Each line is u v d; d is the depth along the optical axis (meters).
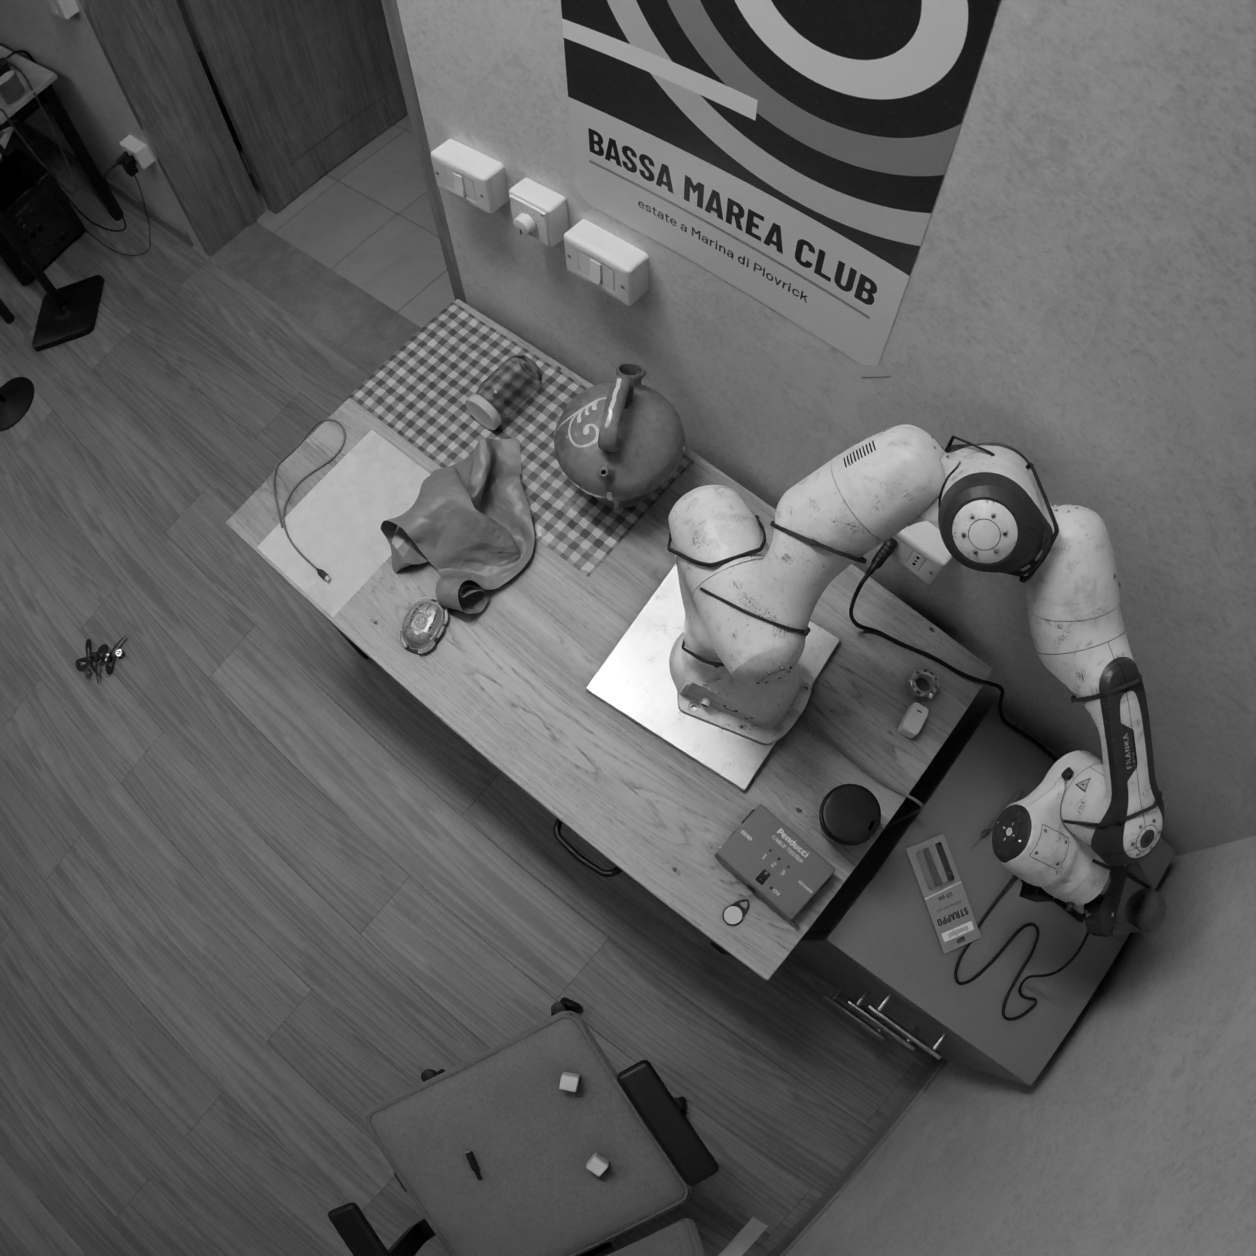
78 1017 1.927
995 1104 1.473
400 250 2.720
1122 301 0.762
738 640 1.067
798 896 1.300
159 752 2.176
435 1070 1.926
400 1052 1.939
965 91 0.692
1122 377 0.838
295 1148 1.845
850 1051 1.941
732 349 1.306
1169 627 1.081
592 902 2.066
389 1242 1.770
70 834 2.094
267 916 2.042
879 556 1.327
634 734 1.425
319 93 2.552
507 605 1.497
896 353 1.070
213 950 2.008
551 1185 1.436
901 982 1.384
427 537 1.484
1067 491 1.040
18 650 2.269
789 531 1.020
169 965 1.990
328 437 1.608
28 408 2.555
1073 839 1.036
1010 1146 1.291
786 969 2.010
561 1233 1.402
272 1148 1.841
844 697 1.444
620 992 1.995
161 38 1.956
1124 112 0.596
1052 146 0.679
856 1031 1.957
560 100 1.069
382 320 2.619
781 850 1.323
